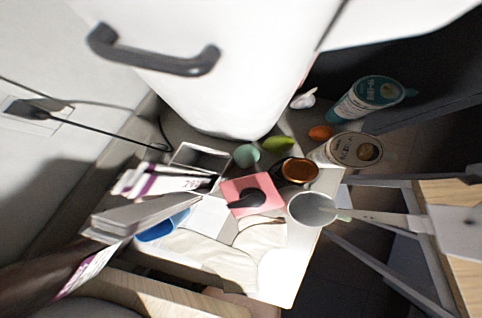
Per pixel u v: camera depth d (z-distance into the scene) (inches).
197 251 11.43
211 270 11.26
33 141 7.39
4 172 7.01
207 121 9.03
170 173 5.78
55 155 8.48
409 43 9.08
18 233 8.69
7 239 8.36
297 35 3.35
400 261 38.33
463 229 4.32
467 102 12.22
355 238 44.07
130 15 3.19
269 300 10.85
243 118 7.65
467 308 10.37
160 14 3.00
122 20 3.37
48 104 7.08
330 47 4.04
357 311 40.19
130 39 3.91
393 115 15.97
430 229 4.82
